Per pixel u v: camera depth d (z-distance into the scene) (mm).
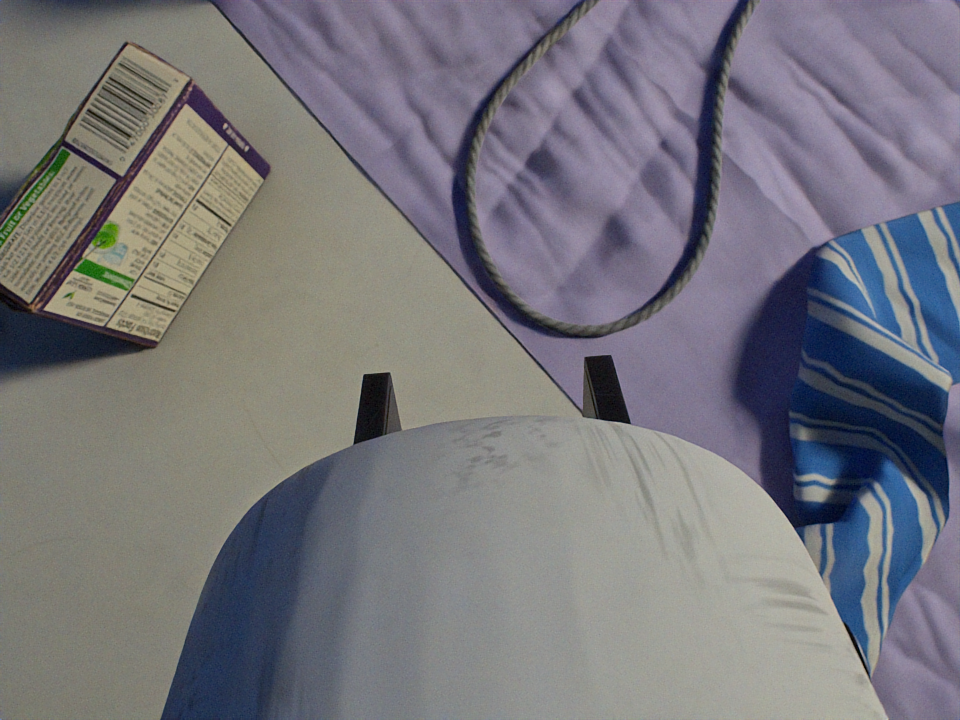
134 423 279
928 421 240
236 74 296
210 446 277
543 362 275
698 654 59
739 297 275
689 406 271
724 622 62
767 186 280
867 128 281
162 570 272
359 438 100
